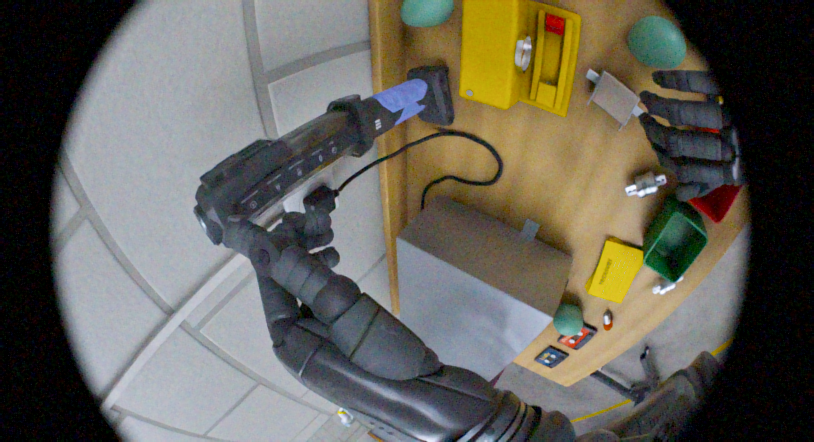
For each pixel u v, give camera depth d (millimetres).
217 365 325
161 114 154
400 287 527
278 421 548
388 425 98
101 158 111
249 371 400
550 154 331
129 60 94
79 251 105
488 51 229
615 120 236
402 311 595
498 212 452
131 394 168
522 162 368
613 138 252
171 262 222
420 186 529
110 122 107
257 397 441
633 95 181
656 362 1235
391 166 474
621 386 1505
